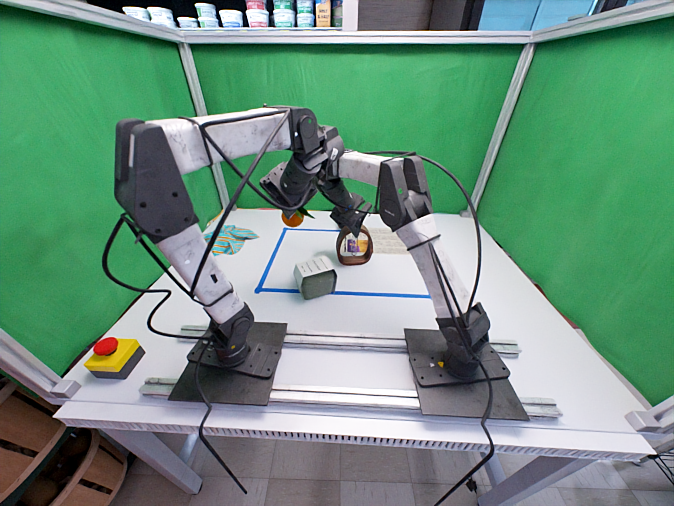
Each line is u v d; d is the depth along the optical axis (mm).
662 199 496
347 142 1070
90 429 974
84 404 505
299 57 906
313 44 886
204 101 1001
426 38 836
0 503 658
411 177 491
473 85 928
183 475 903
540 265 796
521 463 1102
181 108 923
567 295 690
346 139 1064
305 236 1048
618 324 562
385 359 587
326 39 845
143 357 588
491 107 970
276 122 373
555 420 480
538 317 694
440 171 1119
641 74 540
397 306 725
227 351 492
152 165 269
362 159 531
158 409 498
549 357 594
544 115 800
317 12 1235
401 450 1138
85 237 593
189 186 975
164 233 305
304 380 545
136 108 722
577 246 666
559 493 1022
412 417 486
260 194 357
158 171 275
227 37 860
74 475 842
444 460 1109
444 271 443
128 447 699
